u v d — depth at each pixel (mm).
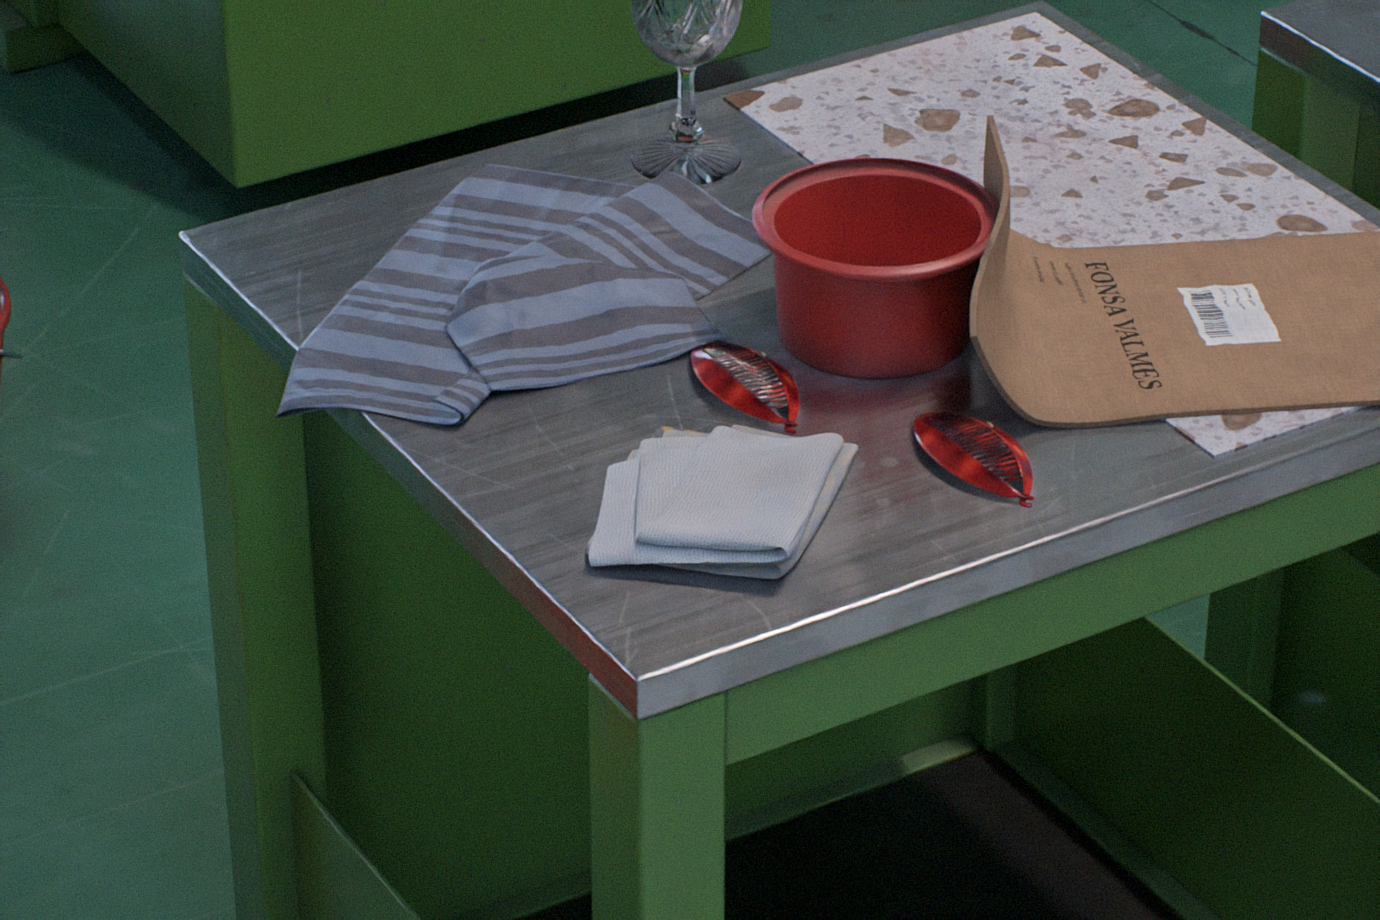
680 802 2193
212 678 3506
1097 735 3063
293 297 2501
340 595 2766
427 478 2315
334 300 2498
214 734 3432
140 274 4158
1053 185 2623
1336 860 2814
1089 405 2369
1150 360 2412
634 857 2203
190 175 4355
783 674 2194
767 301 2493
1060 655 3078
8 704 3473
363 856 2700
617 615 2184
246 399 2602
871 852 3054
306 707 2763
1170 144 2674
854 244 2493
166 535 3712
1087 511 2275
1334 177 2911
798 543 2210
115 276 4154
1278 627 3134
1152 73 2777
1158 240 2555
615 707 2166
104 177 4352
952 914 2986
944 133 2691
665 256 2538
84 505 3759
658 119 2718
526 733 2929
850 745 3125
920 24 4684
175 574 3654
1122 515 2273
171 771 3385
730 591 2204
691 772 2186
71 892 3239
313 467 2697
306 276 2525
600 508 2281
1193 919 2979
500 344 2432
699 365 2402
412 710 2856
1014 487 2298
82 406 3921
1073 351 2422
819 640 2189
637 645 2158
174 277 4152
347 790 2861
